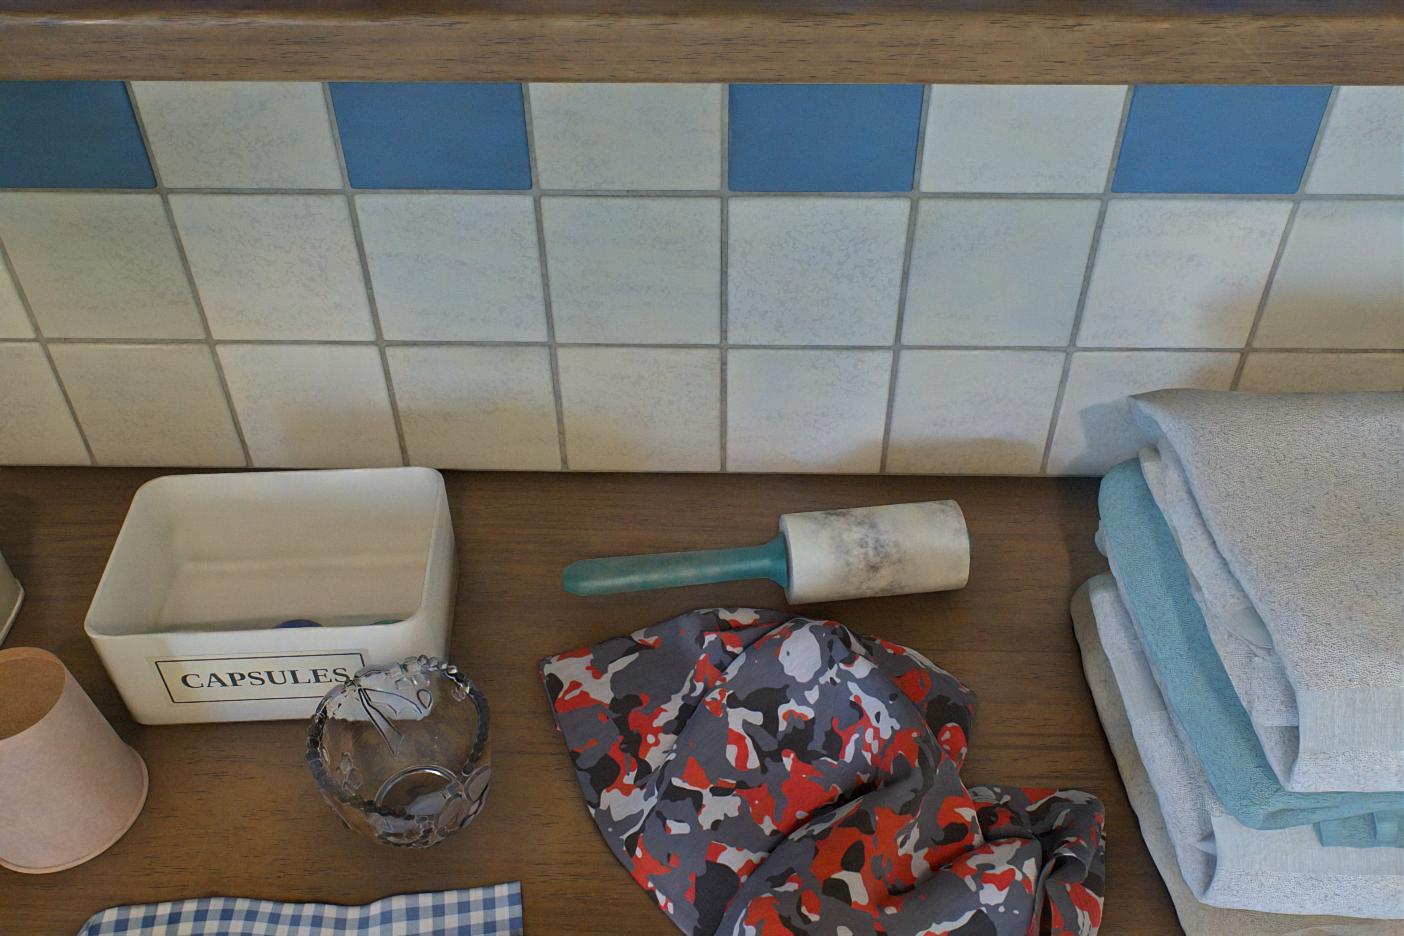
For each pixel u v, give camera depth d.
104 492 0.828
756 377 0.781
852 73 0.412
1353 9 0.400
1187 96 0.654
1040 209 0.699
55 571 0.777
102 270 0.740
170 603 0.751
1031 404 0.790
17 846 0.620
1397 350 0.759
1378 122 0.661
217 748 0.682
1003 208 0.699
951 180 0.688
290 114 0.672
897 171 0.686
